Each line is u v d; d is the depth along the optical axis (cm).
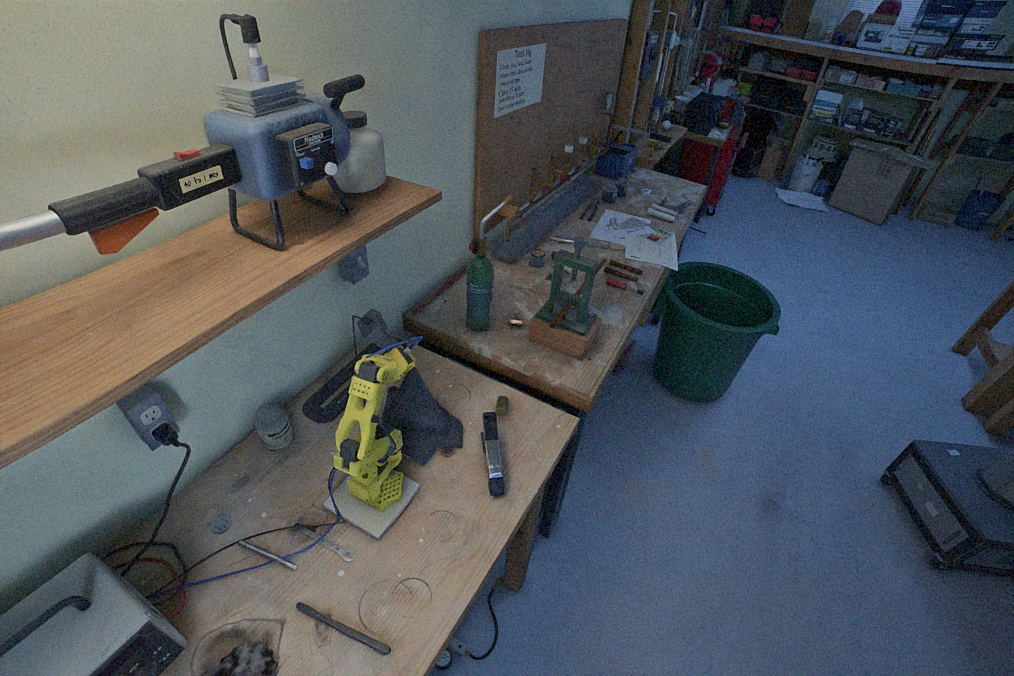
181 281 60.7
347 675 67.2
